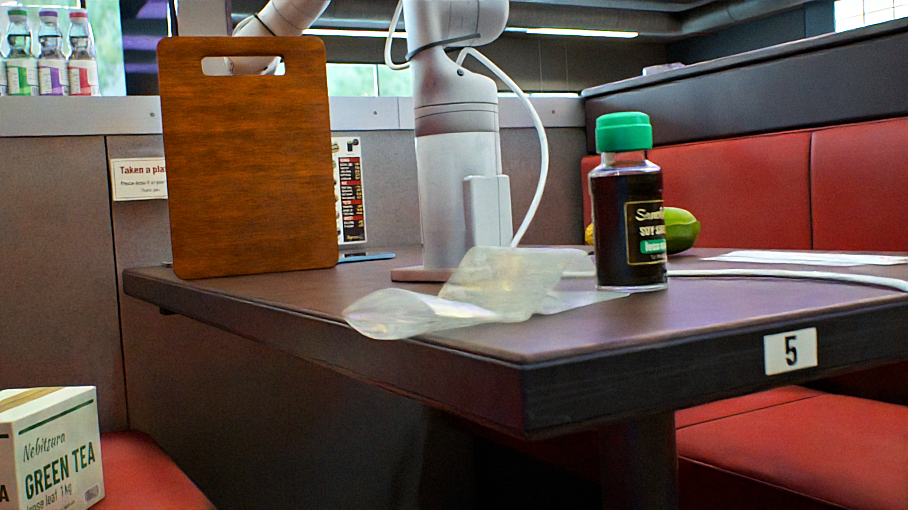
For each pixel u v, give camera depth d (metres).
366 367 0.664
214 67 5.993
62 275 1.616
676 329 0.536
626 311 0.630
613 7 10.275
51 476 1.082
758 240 1.653
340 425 1.877
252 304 0.915
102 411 1.652
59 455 1.101
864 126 1.457
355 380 1.891
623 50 13.217
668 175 1.850
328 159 1.295
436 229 0.959
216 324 1.059
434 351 0.565
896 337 0.624
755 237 1.659
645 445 0.865
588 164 2.093
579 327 0.567
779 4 9.436
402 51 11.513
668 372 0.525
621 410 0.509
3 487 1.017
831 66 1.531
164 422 1.706
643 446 0.865
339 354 0.710
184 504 1.167
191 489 1.243
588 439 1.484
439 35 0.943
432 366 0.569
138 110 1.662
